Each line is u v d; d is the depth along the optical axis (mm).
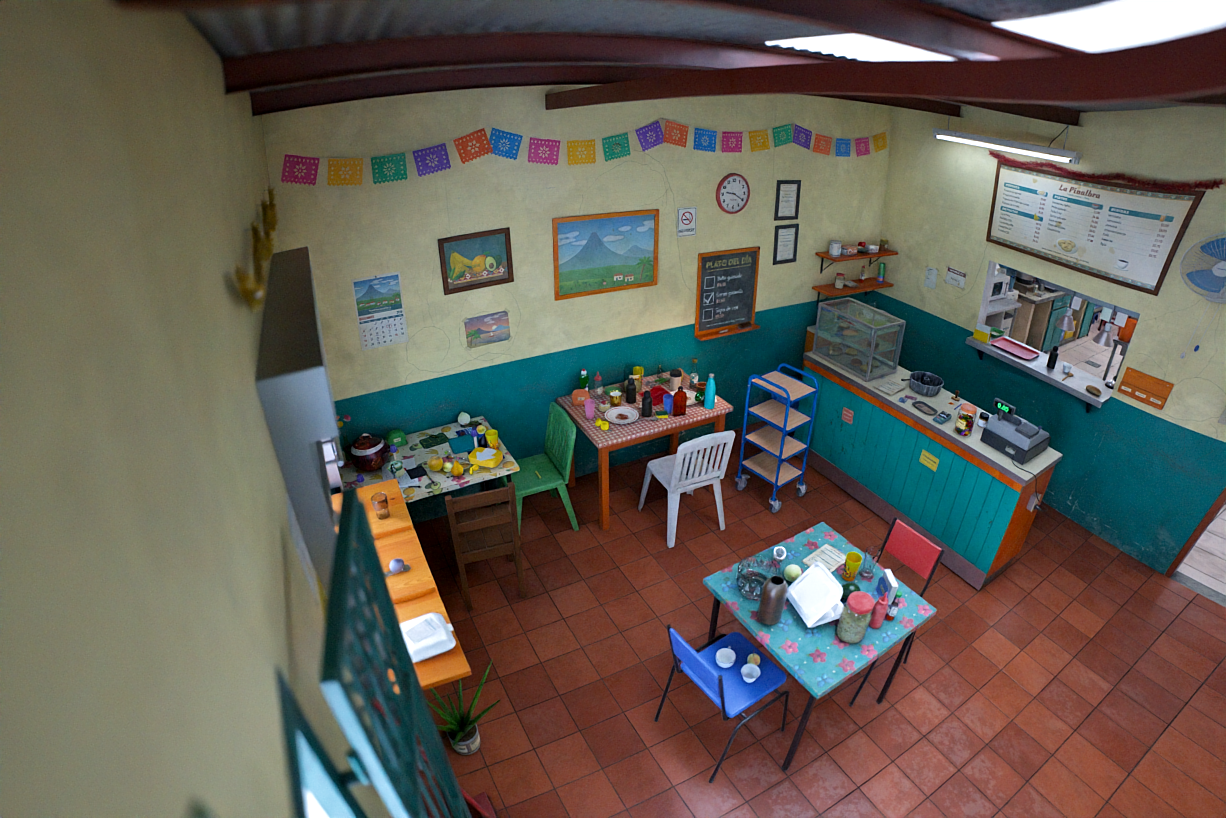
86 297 389
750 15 1464
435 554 4035
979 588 3493
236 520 782
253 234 1518
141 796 295
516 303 3980
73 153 398
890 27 1112
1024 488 3137
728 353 5027
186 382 668
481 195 3563
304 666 956
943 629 3270
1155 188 3046
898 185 4966
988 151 4038
